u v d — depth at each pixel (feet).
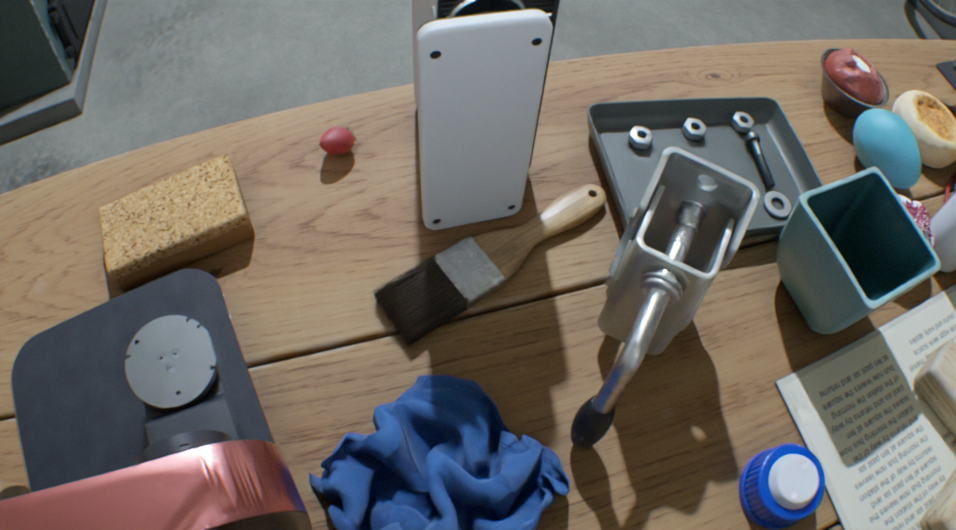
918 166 1.531
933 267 1.175
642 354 1.015
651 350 1.275
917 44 2.085
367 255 1.428
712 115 1.696
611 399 1.084
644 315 1.041
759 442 1.270
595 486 1.211
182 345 1.037
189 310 1.196
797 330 1.408
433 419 1.190
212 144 1.558
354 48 5.827
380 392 1.276
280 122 1.604
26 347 1.114
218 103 5.407
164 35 5.877
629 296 1.172
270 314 1.340
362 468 1.132
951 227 1.411
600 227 1.507
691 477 1.227
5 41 4.359
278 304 1.353
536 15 0.994
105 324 1.162
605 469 1.229
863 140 1.593
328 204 1.487
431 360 1.318
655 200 1.117
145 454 0.758
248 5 6.132
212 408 0.985
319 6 6.140
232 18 6.019
